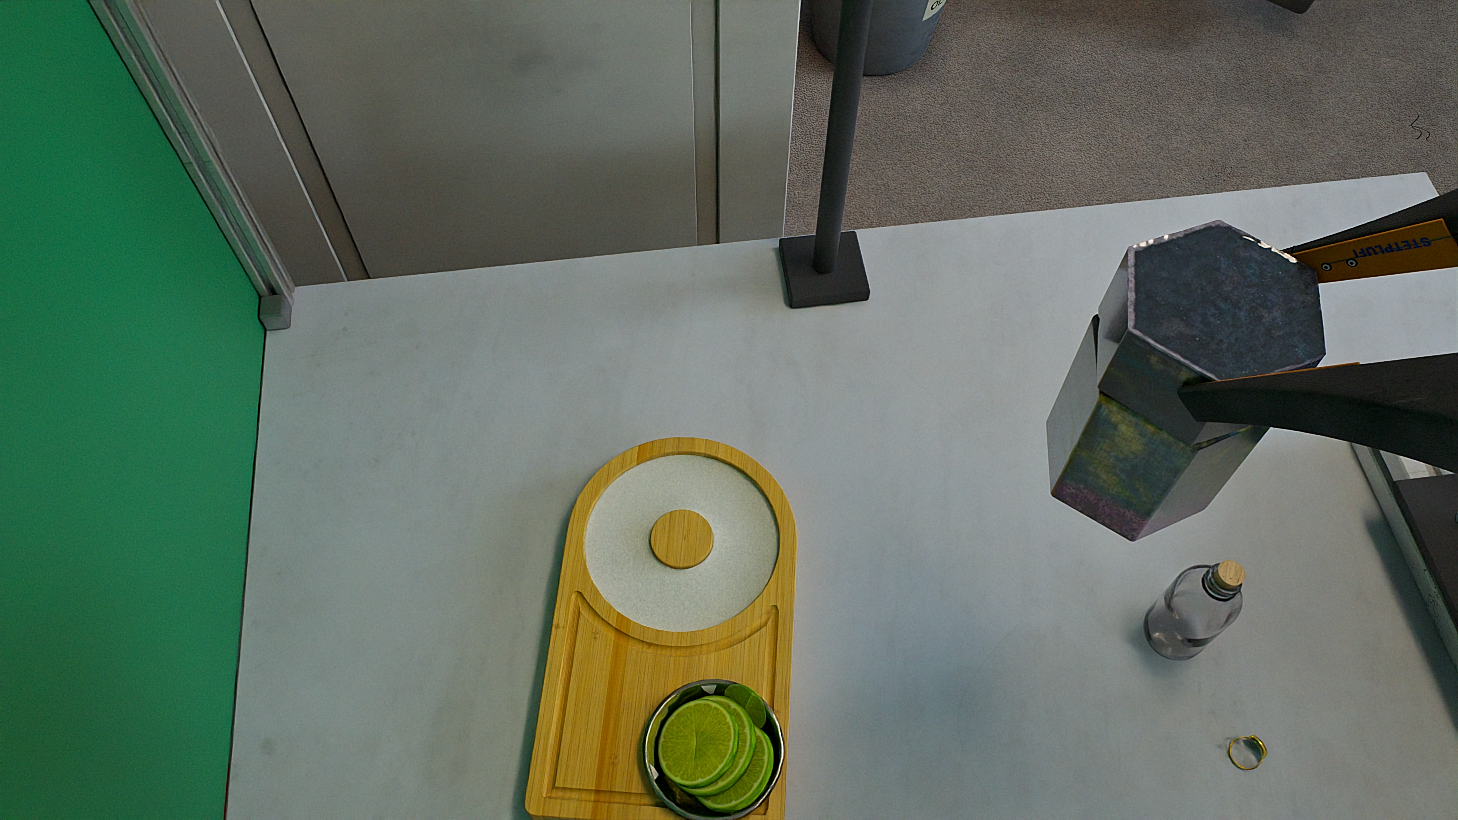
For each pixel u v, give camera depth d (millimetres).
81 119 601
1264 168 1898
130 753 577
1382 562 767
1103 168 1898
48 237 553
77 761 526
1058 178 1887
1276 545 773
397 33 916
